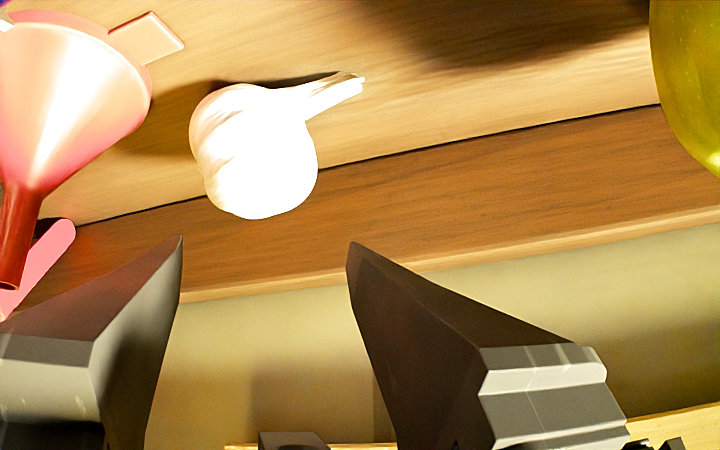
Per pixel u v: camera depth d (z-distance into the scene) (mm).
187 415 291
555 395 97
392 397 134
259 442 93
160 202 330
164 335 135
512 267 257
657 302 224
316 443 85
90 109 197
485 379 93
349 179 286
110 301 100
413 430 123
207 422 285
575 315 237
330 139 271
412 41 207
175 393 300
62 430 85
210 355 301
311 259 276
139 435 114
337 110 249
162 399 302
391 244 263
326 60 217
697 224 221
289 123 209
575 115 251
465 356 101
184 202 325
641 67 215
